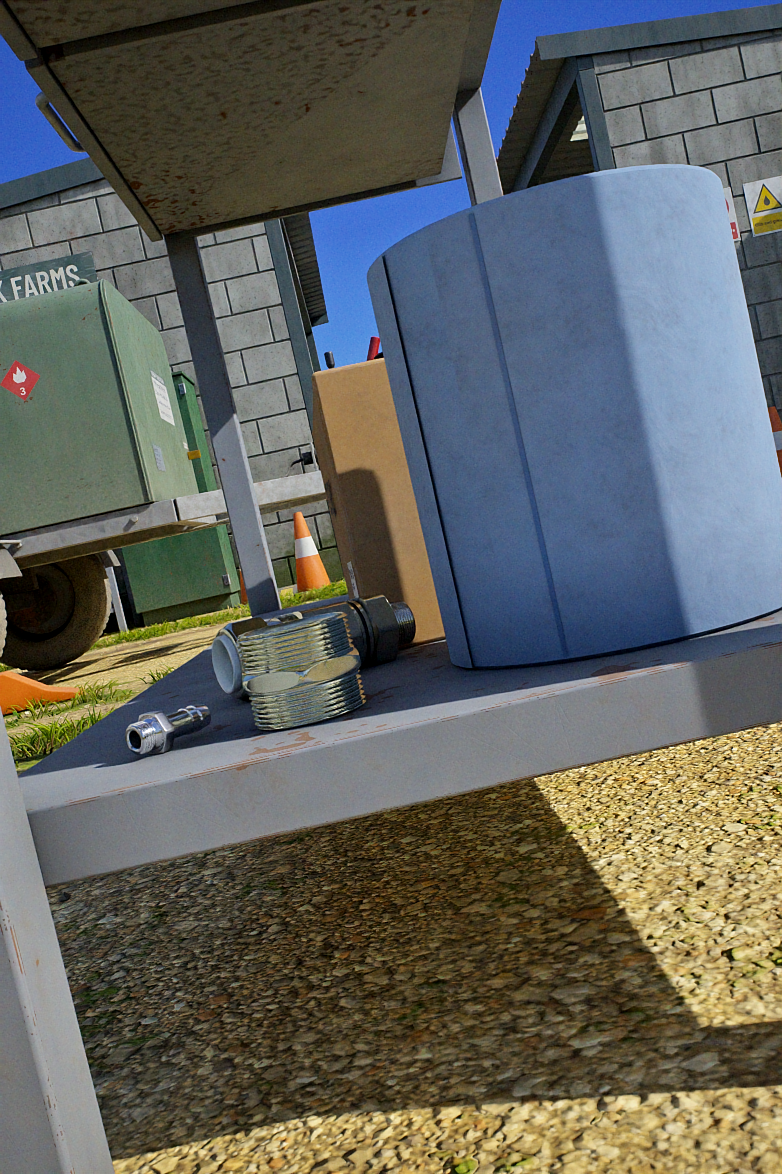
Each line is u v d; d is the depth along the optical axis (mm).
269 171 1271
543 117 7649
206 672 764
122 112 1028
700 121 6580
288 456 6822
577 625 436
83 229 6721
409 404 476
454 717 384
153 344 3760
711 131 6584
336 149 1249
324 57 1008
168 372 3962
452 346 445
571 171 9086
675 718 386
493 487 446
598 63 6548
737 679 386
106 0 829
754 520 444
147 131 1084
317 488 3342
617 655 432
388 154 1303
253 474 6822
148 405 3390
